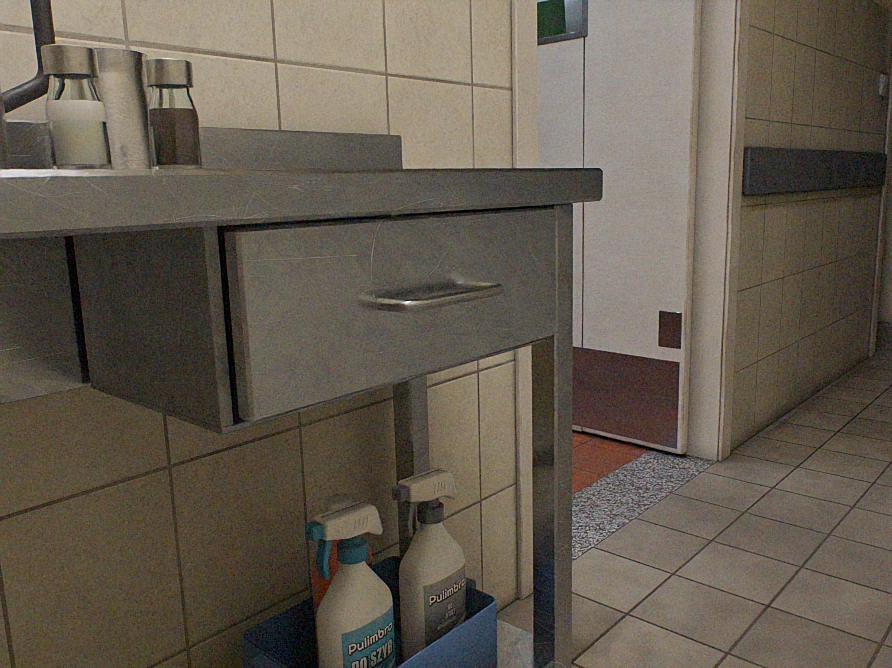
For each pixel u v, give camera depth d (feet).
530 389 4.891
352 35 3.576
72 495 2.826
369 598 2.820
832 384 10.121
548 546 3.286
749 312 7.729
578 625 4.784
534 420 3.229
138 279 2.204
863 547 5.684
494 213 2.668
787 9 7.637
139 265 2.187
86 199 1.560
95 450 2.872
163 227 1.699
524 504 4.977
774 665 4.341
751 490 6.771
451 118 4.141
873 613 4.828
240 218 1.832
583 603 5.032
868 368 10.901
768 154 7.470
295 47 3.348
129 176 1.621
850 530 5.960
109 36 2.752
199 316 2.008
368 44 3.654
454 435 4.442
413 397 3.740
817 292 9.354
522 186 2.652
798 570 5.378
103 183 1.582
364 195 2.117
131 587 3.038
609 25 7.382
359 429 3.874
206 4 3.017
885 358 11.462
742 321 7.613
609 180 7.643
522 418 4.858
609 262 7.788
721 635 4.639
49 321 2.467
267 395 2.031
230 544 3.366
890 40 10.646
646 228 7.441
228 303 2.068
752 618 4.809
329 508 3.163
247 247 1.938
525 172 2.656
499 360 4.690
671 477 7.115
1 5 2.487
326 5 3.448
